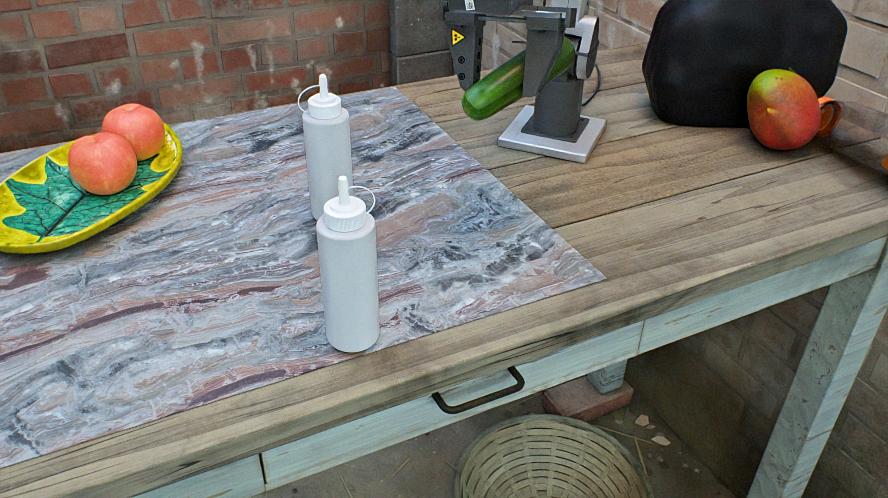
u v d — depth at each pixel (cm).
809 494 162.4
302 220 98.3
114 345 77.9
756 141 120.6
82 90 222.1
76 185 102.4
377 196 103.7
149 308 83.0
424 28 254.7
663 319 98.8
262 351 77.6
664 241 96.2
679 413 197.1
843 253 111.2
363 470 188.6
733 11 113.4
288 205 101.3
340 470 188.5
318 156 91.5
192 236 94.8
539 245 94.6
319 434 80.3
